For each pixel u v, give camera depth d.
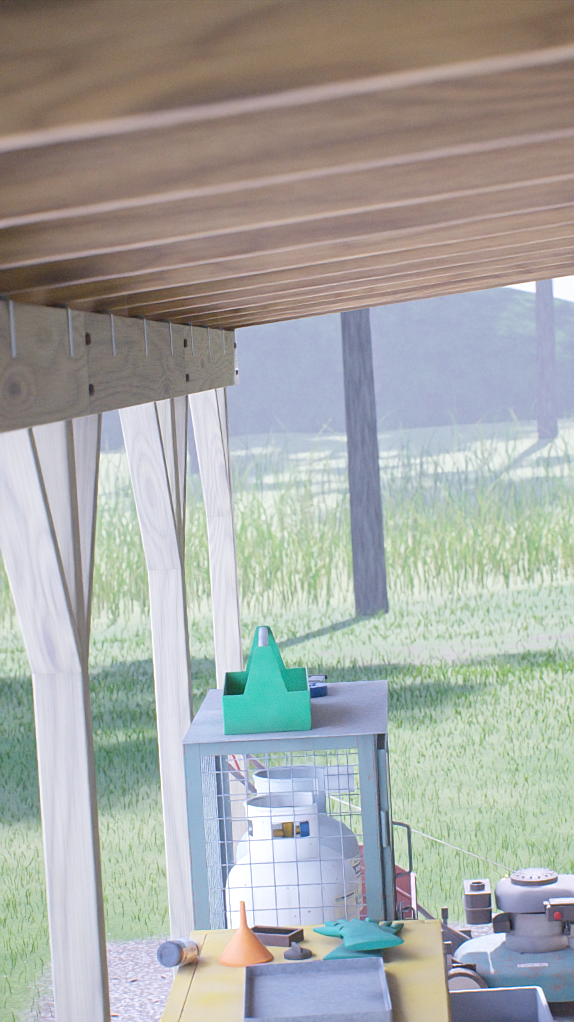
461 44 1.436
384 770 5.341
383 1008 4.561
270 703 5.381
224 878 6.167
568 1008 7.686
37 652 4.132
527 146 2.653
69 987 4.212
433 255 4.495
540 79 2.041
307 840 5.479
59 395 3.806
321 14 1.438
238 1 1.439
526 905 7.682
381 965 4.827
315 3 1.437
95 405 4.260
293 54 1.440
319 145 2.052
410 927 5.202
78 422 4.613
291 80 1.441
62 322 3.889
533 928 7.723
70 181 2.063
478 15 1.434
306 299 6.346
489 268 6.321
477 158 2.656
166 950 4.927
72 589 4.167
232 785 8.224
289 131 2.053
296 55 1.440
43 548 3.923
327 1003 4.619
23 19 1.445
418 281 6.331
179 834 6.214
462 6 1.434
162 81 1.444
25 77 1.447
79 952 4.208
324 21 1.438
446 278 6.327
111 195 2.062
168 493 5.950
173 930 6.231
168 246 3.288
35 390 3.552
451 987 7.557
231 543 8.170
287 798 5.655
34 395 3.540
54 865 4.199
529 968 7.583
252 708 5.381
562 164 2.652
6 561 3.947
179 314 5.748
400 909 6.116
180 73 1.443
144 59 1.444
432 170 2.658
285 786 5.836
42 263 3.297
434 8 1.435
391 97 2.047
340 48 1.439
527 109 2.043
